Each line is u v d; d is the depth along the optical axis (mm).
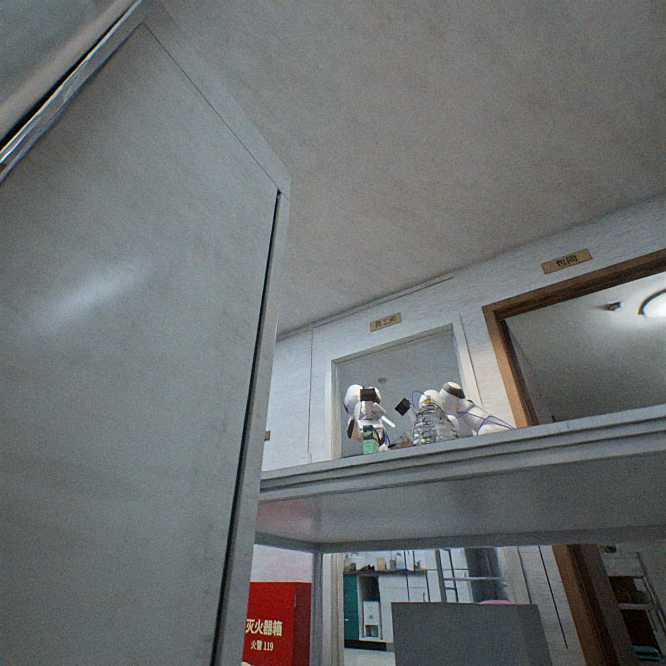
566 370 3964
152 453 557
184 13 1563
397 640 1005
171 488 567
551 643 1556
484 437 698
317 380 2973
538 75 1734
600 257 2244
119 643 448
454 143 1999
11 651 368
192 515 583
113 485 496
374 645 4553
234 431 713
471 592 4212
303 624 1994
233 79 1763
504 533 1631
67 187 569
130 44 792
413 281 2879
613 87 1771
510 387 2139
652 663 2599
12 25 196
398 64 1705
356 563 5253
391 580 4745
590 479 880
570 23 1576
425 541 1785
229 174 973
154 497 540
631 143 1987
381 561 4980
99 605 442
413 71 1727
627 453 584
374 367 3971
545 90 1785
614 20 1566
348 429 1700
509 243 2558
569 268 2313
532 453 661
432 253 2642
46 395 461
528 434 661
